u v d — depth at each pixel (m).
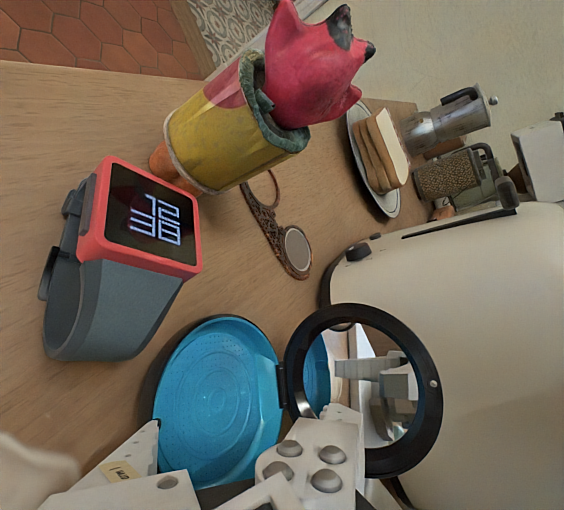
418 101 1.217
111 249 0.089
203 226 0.200
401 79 1.219
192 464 0.149
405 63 1.193
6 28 0.964
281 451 0.071
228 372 0.178
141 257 0.095
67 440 0.119
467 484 0.250
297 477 0.062
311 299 0.278
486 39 1.057
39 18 1.051
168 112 0.200
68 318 0.121
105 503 0.060
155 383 0.135
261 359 0.200
